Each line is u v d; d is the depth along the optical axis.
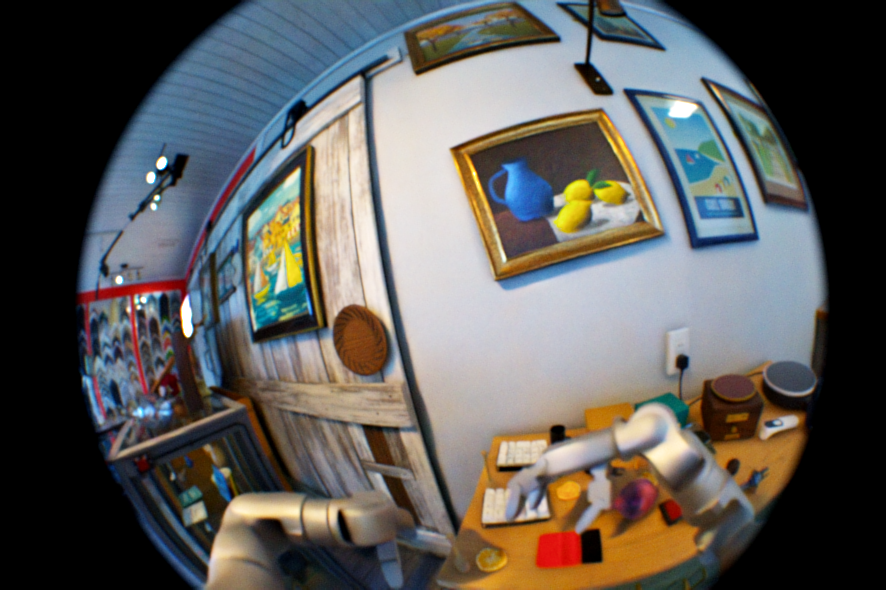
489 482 0.397
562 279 0.532
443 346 0.653
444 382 0.665
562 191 0.488
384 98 0.622
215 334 1.307
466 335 0.628
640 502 0.188
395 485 0.757
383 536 0.158
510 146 0.509
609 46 0.306
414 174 0.622
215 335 1.310
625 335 0.490
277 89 0.656
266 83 0.562
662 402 0.365
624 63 0.315
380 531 0.160
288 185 0.733
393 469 0.728
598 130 0.419
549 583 0.149
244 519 0.102
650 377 0.471
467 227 0.593
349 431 0.788
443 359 0.658
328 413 0.763
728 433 0.193
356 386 0.688
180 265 1.834
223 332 1.197
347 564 0.672
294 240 0.733
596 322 0.514
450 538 0.206
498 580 0.178
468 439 0.664
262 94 0.624
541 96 0.463
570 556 0.182
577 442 0.195
